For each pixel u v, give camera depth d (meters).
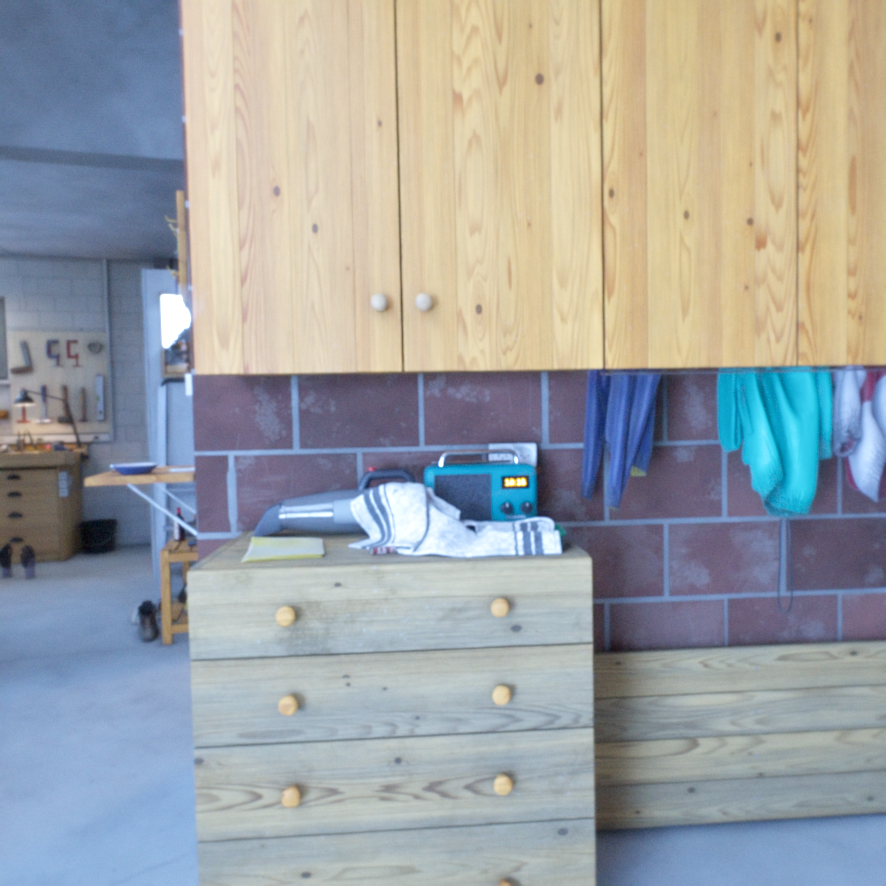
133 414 5.713
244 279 1.220
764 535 1.647
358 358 1.240
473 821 1.188
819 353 1.301
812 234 1.291
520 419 1.593
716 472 1.632
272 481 1.559
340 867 1.175
